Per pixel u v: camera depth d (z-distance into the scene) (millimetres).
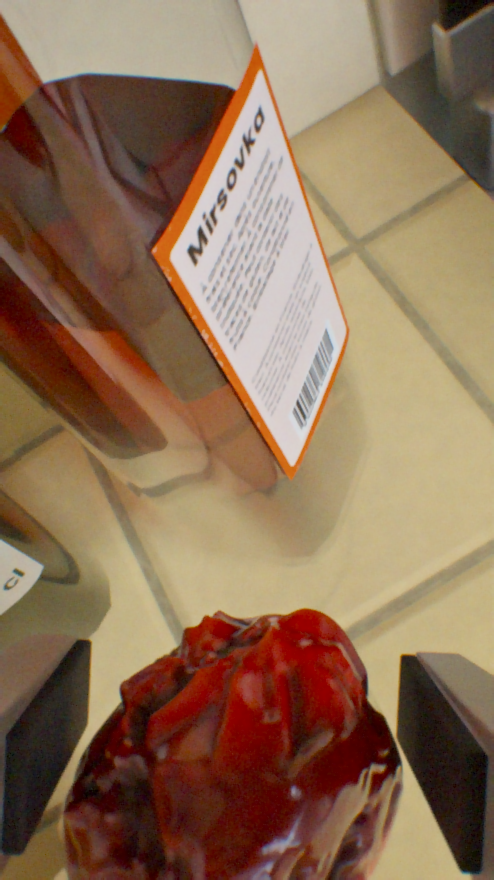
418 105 338
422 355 260
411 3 285
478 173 325
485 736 77
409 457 248
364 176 295
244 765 81
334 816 83
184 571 251
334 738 84
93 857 85
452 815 79
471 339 258
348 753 84
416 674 98
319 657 90
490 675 96
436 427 249
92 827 86
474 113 299
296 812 80
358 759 86
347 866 88
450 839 79
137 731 88
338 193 295
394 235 282
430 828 206
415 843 206
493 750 74
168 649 243
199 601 246
